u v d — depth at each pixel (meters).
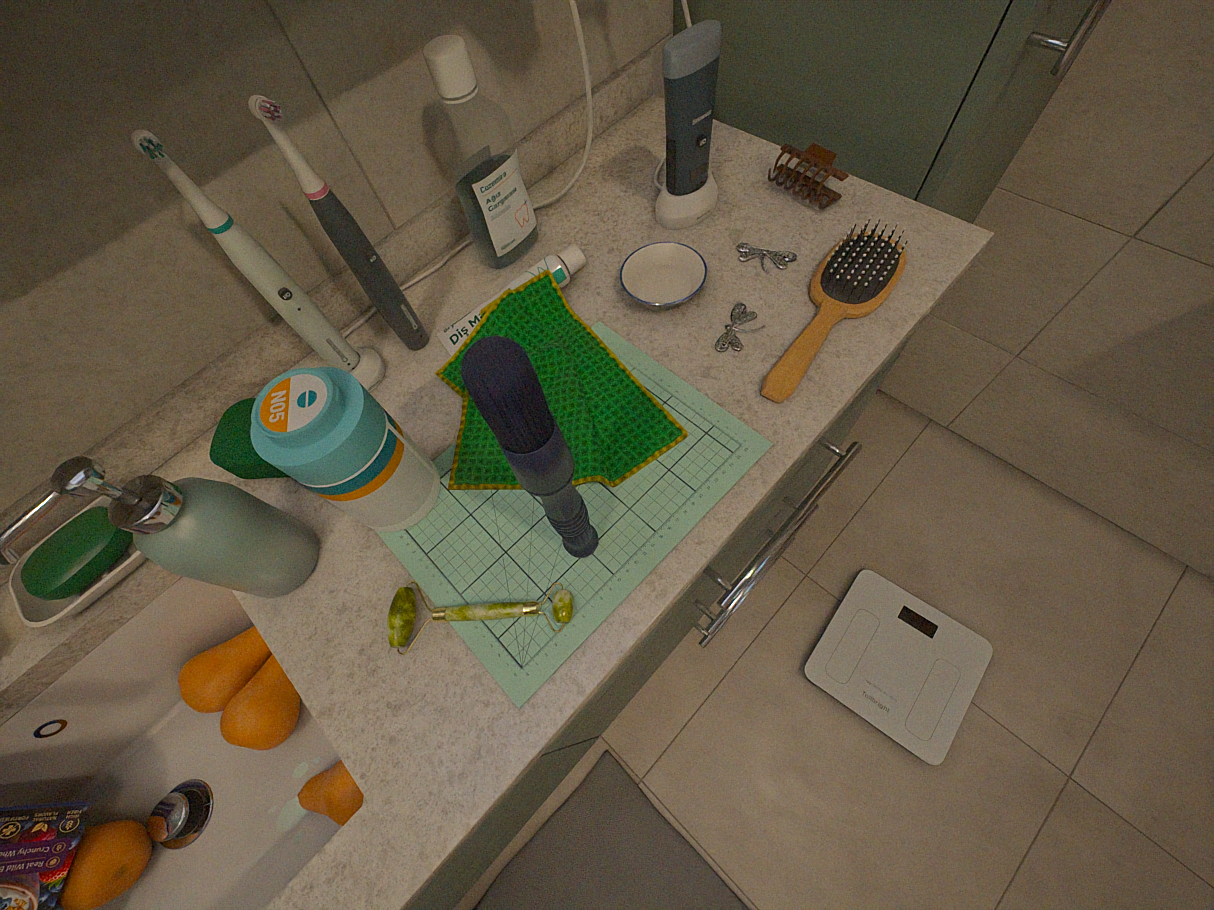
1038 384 1.088
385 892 0.335
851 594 1.166
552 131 0.612
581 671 0.381
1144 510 1.118
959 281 1.054
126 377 0.457
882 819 1.004
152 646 0.507
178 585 0.492
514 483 0.451
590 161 0.648
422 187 0.551
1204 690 1.035
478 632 0.400
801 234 0.550
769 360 0.483
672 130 0.491
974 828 0.981
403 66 0.469
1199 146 0.694
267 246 0.476
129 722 0.537
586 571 0.411
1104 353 0.956
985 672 1.093
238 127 0.410
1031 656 1.097
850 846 0.991
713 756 1.084
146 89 0.361
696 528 0.419
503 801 0.476
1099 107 0.735
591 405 0.477
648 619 0.391
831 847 0.994
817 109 0.611
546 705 0.373
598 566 0.412
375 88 0.463
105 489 0.304
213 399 0.510
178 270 0.438
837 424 0.646
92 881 0.451
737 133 0.638
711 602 0.930
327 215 0.395
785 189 0.572
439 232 0.583
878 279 0.490
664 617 0.533
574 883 1.012
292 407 0.329
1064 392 1.061
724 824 1.030
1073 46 0.457
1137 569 1.147
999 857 0.958
